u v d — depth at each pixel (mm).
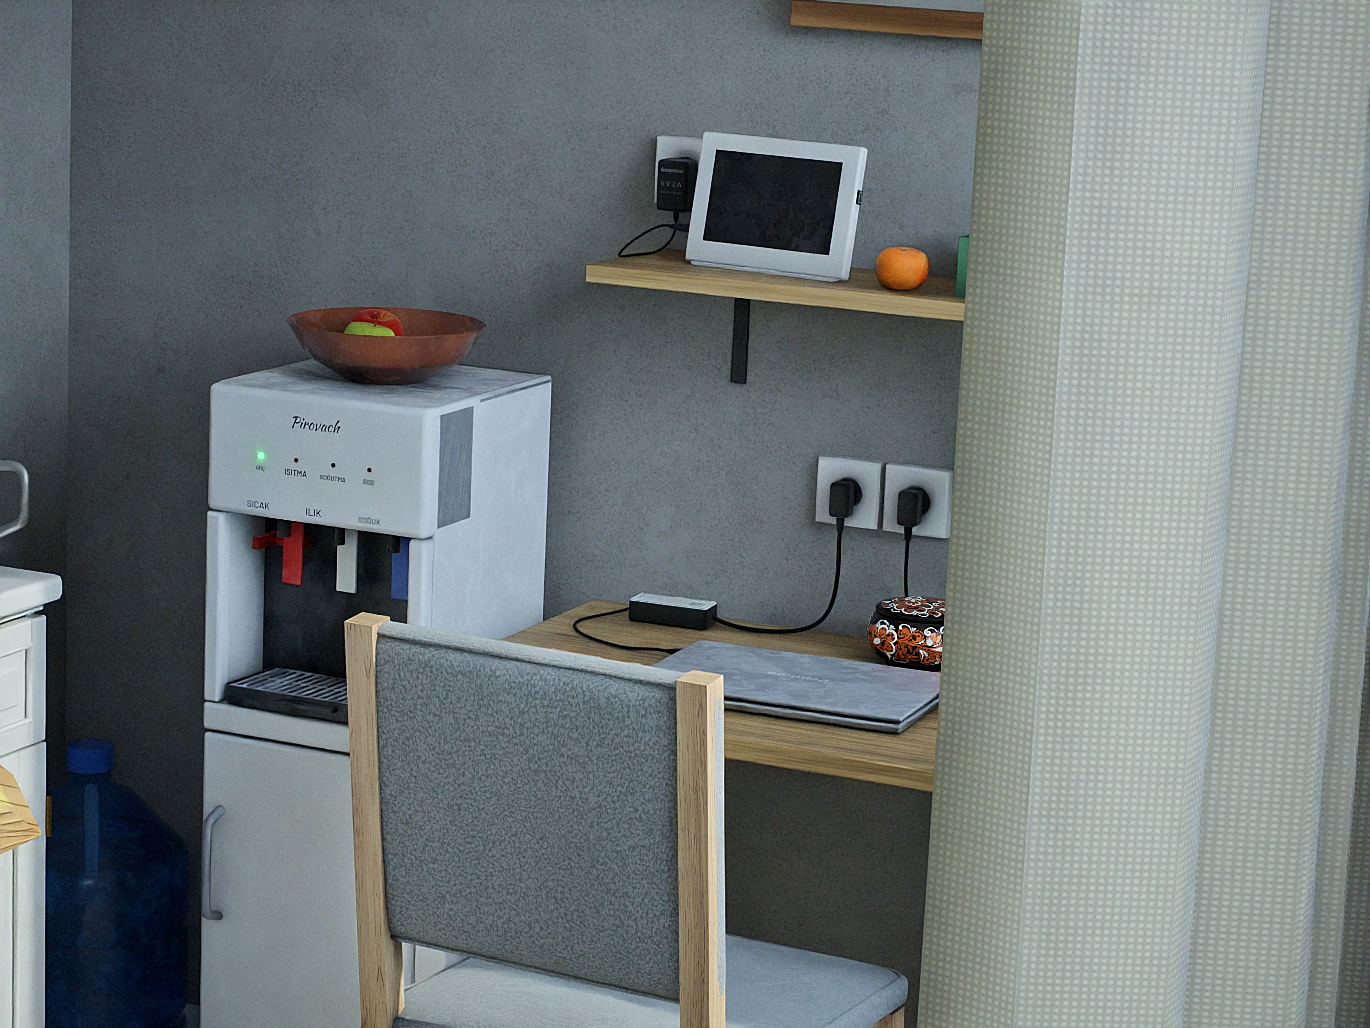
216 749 4260
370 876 3585
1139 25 672
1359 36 738
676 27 4249
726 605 4351
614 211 4326
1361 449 804
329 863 4218
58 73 4603
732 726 3811
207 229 4581
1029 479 669
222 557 4215
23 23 4516
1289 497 758
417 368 4179
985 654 681
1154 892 707
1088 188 678
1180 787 703
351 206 4483
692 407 4325
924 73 4124
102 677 4773
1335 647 813
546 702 3417
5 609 3860
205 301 4601
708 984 3412
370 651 3506
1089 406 686
